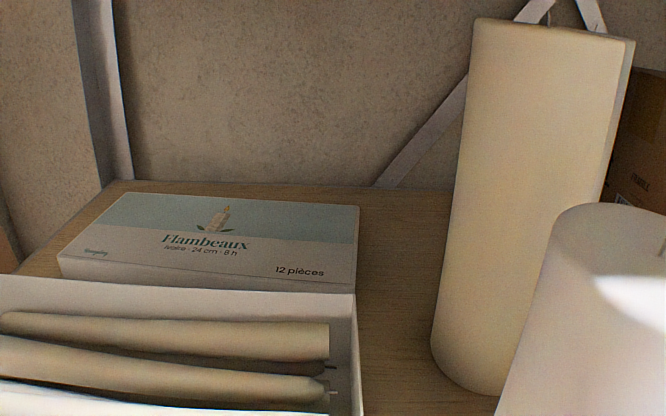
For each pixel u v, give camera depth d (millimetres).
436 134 488
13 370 187
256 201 414
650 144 351
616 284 88
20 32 452
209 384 194
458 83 480
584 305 92
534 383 112
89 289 233
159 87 487
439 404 234
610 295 85
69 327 218
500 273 204
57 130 510
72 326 218
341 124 505
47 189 548
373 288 333
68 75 478
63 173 537
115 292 234
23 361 187
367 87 485
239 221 377
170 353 221
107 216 376
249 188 495
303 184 512
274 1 445
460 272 225
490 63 179
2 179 542
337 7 447
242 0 444
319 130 509
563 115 165
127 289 233
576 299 95
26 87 483
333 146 517
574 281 95
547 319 107
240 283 304
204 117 503
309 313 241
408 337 285
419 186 537
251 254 330
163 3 444
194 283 308
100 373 190
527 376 117
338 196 483
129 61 472
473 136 200
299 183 539
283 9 449
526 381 117
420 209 460
